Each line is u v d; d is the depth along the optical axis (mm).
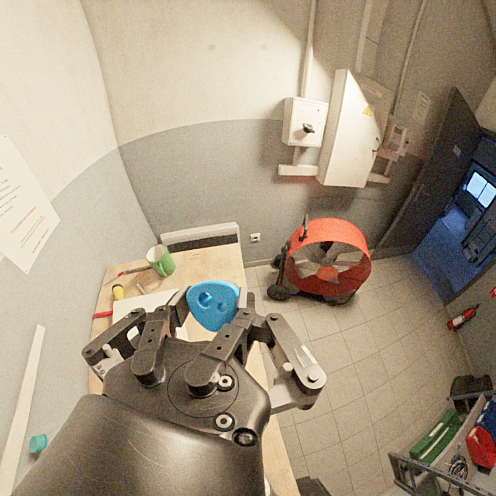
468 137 490
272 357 97
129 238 775
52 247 246
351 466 584
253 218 1246
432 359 1079
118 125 461
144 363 54
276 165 943
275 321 102
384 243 1607
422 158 949
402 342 1242
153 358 58
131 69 247
